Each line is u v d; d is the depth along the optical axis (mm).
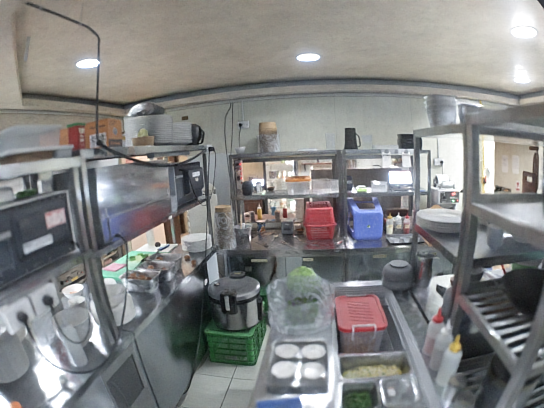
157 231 4525
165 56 1899
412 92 2796
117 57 1711
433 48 1725
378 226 2705
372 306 1465
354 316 1389
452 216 1493
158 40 1571
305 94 3083
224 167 3398
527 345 491
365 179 3702
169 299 1756
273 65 2435
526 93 2393
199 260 2355
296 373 1030
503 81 2178
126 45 1538
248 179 6199
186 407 1763
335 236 2959
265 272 2770
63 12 904
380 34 1612
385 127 3033
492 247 1068
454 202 2643
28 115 1928
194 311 2133
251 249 2730
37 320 1312
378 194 2777
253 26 1539
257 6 1271
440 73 2378
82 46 1359
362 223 2721
